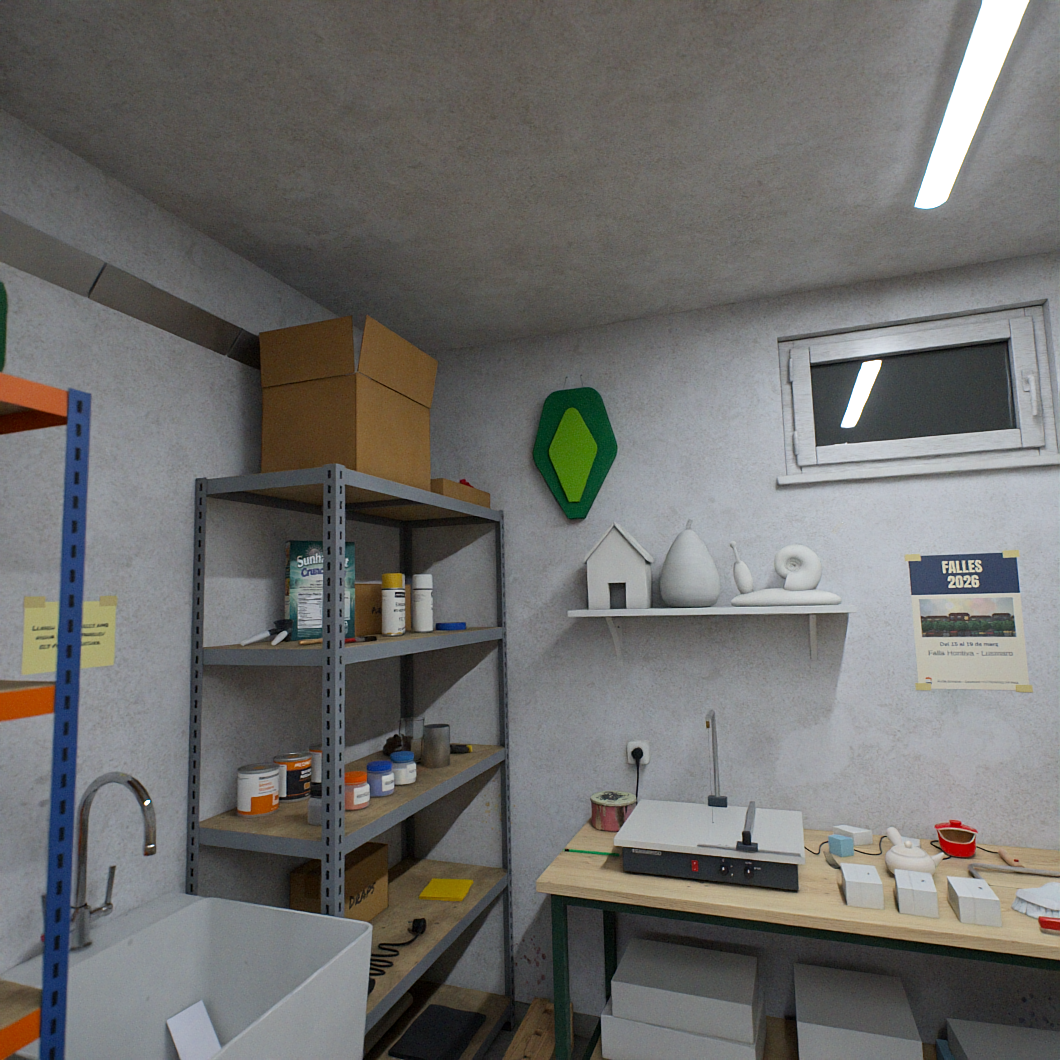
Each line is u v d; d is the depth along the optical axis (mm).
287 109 1477
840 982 2067
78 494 1085
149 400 1757
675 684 2478
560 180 1754
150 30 1266
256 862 2006
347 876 2116
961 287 2272
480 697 2734
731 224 1984
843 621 2306
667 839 1939
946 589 2210
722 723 2411
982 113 1544
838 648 2304
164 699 1746
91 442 1601
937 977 2128
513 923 2607
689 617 2481
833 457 2383
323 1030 1334
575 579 2641
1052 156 1706
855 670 2281
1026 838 2081
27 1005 992
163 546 1770
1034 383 2153
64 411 1074
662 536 2540
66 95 1421
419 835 2773
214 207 1834
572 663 2616
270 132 1548
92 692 1567
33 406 1029
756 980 2109
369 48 1320
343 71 1375
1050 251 2193
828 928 1662
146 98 1435
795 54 1361
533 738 2644
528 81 1414
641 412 2609
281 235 1982
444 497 2273
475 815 2698
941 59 1383
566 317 2616
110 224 1682
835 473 2327
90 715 1559
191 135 1551
